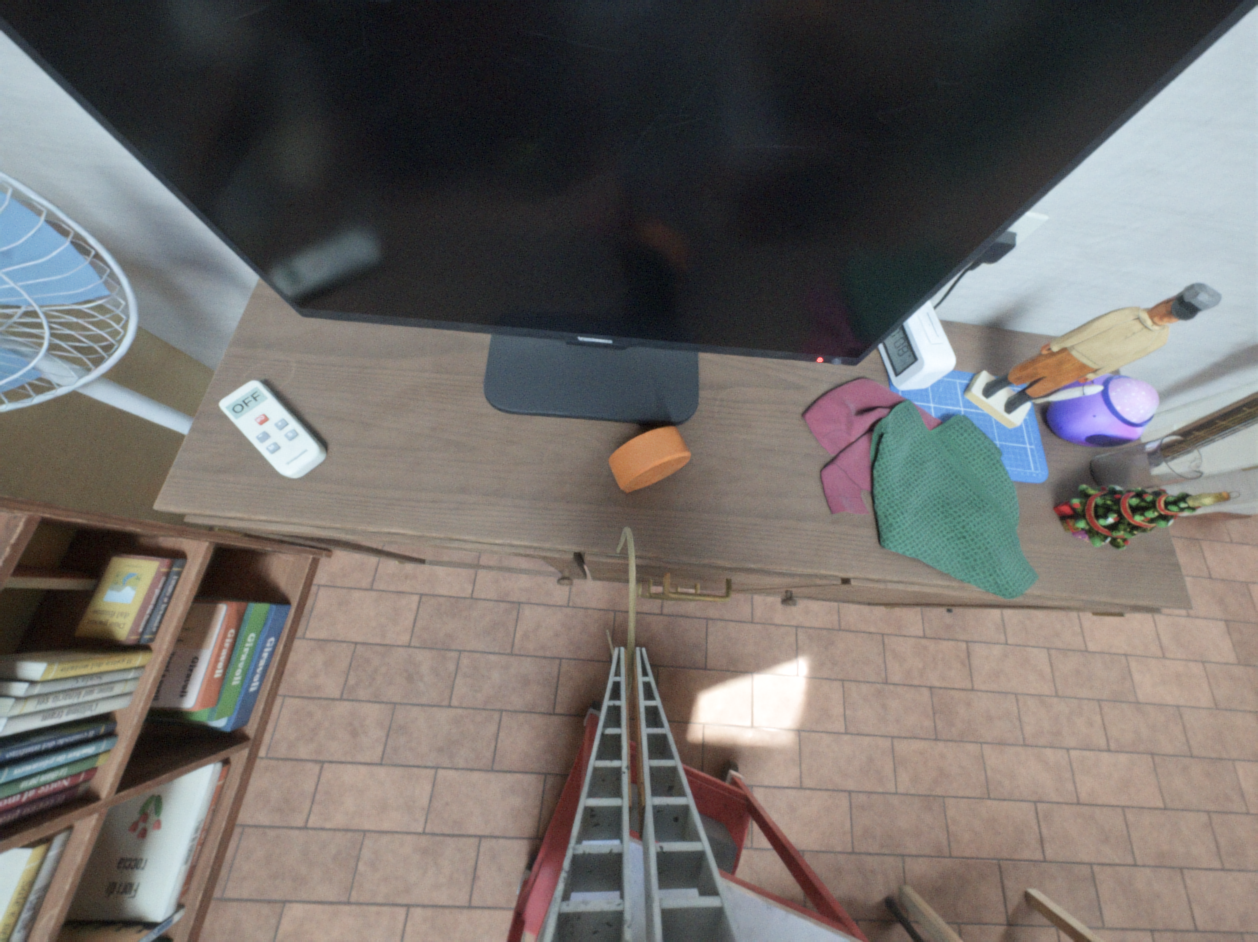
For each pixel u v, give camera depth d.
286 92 0.276
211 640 0.989
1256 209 0.503
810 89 0.265
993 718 1.336
